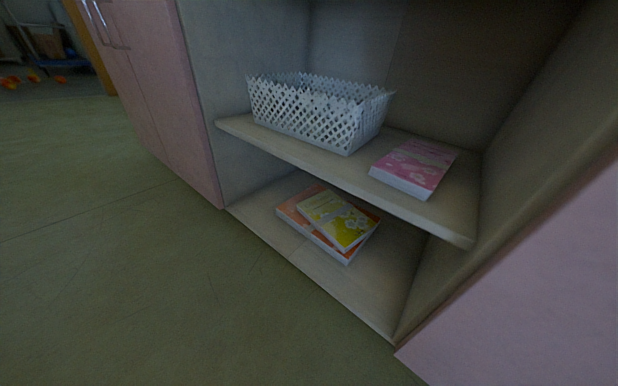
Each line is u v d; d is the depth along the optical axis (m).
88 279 0.524
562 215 0.152
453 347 0.277
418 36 0.463
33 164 0.906
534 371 0.219
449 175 0.369
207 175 0.587
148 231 0.665
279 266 0.605
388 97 0.426
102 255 0.581
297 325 0.482
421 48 0.469
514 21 0.370
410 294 0.446
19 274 0.518
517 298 0.197
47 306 0.467
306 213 0.587
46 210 0.697
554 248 0.163
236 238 0.675
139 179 0.887
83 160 0.968
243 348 0.437
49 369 0.383
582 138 0.148
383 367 0.432
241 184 0.668
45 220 0.663
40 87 1.891
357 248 0.534
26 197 0.738
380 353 0.452
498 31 0.386
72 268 0.543
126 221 0.690
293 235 0.584
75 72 2.573
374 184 0.320
